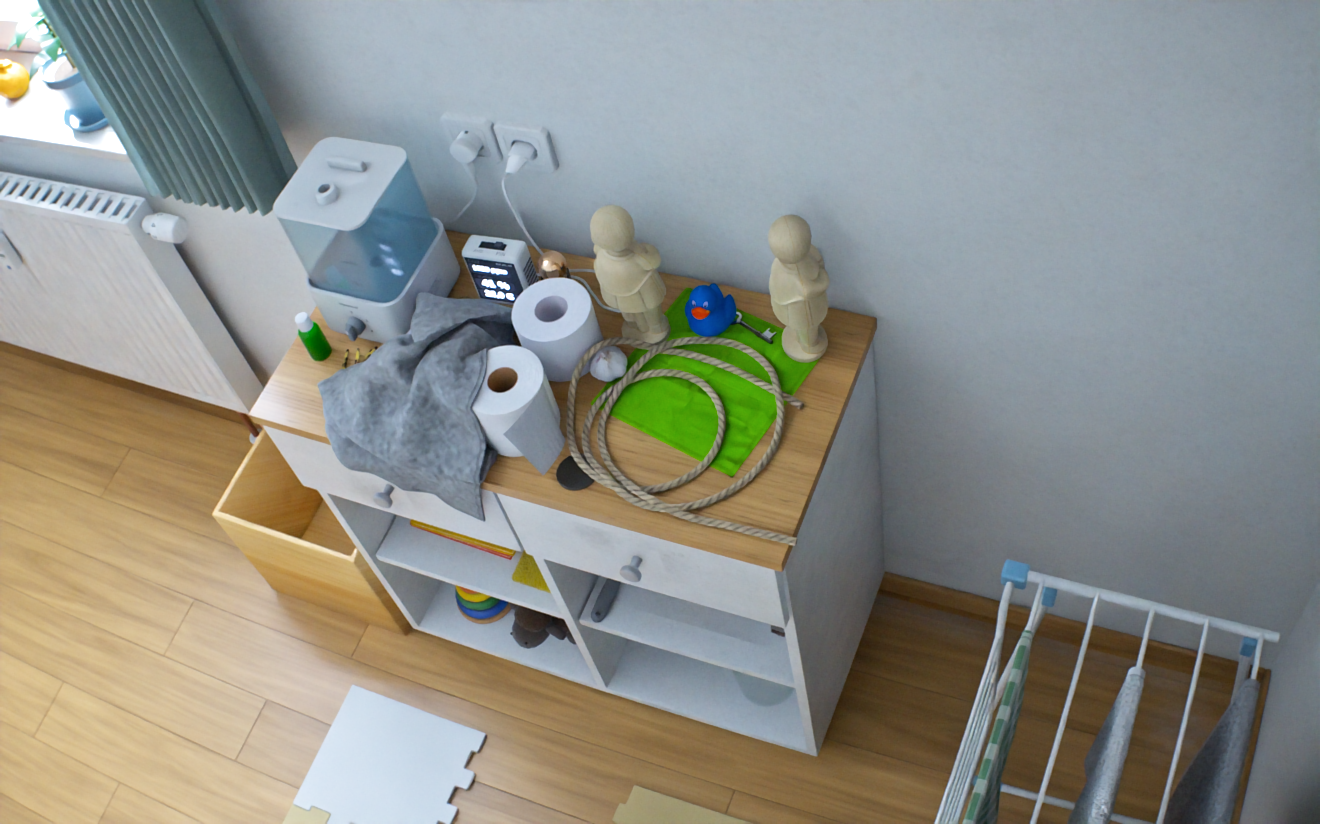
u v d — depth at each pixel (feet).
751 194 5.782
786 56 5.033
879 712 7.825
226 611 8.919
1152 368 5.666
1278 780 6.019
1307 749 5.493
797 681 6.692
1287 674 6.699
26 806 8.281
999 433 6.516
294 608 8.848
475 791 7.936
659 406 6.036
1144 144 4.673
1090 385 5.935
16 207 7.937
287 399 6.411
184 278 8.146
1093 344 5.699
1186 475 6.185
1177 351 5.509
